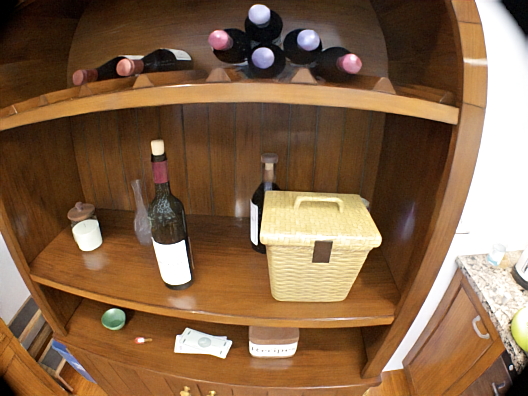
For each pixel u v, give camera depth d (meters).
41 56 0.534
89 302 0.849
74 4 0.527
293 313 0.534
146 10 0.605
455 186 0.361
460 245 0.893
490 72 0.594
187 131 0.769
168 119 0.755
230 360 0.707
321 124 0.735
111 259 0.662
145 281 0.601
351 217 0.508
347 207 0.544
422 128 0.494
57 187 0.739
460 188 0.362
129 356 0.676
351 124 0.727
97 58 0.670
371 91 0.322
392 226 0.655
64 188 0.777
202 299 0.564
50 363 1.013
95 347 0.678
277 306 0.552
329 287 0.529
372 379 0.621
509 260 0.789
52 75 0.621
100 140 0.793
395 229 0.634
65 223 0.786
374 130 0.728
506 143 0.690
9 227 0.495
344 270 0.500
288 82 0.365
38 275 0.561
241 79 0.448
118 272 0.619
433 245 0.412
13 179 0.532
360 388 0.621
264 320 0.522
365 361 0.683
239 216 0.882
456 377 0.744
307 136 0.753
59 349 0.976
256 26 0.412
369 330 0.723
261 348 0.692
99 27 0.623
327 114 0.721
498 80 0.599
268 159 0.622
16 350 0.697
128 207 0.900
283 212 0.524
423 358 1.058
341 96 0.329
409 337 1.161
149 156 0.811
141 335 0.758
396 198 0.638
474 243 0.885
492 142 0.700
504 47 0.538
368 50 0.628
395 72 0.601
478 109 0.302
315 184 0.816
